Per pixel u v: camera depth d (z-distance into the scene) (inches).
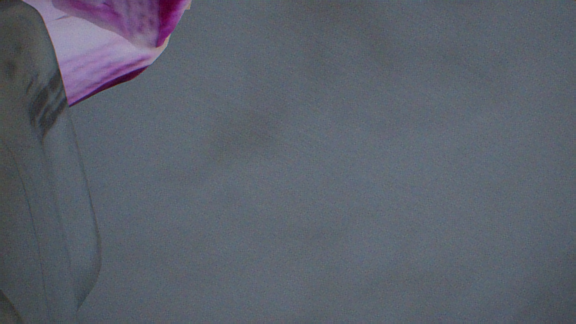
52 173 2.81
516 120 9.94
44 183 2.59
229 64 9.19
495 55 9.60
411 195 10.10
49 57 2.89
